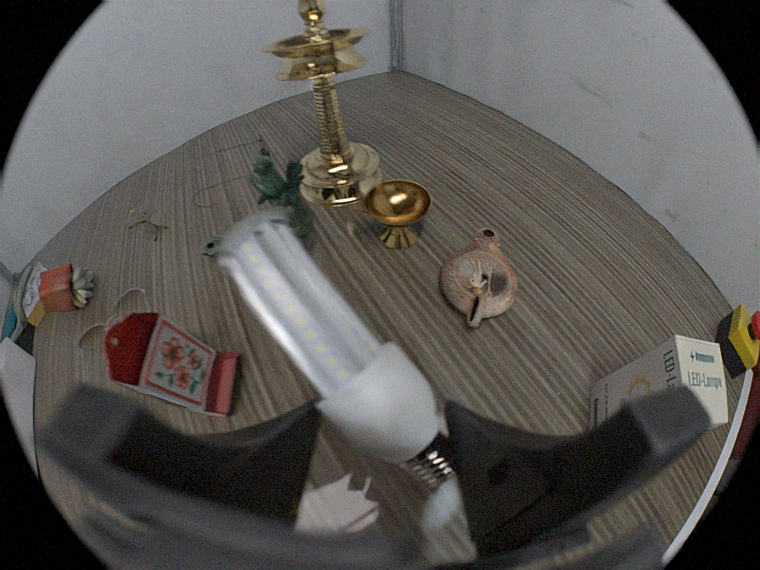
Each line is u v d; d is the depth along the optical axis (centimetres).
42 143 28.0
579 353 24.0
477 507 8.0
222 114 57.4
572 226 33.4
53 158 32.9
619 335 24.5
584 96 35.1
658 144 28.0
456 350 25.3
